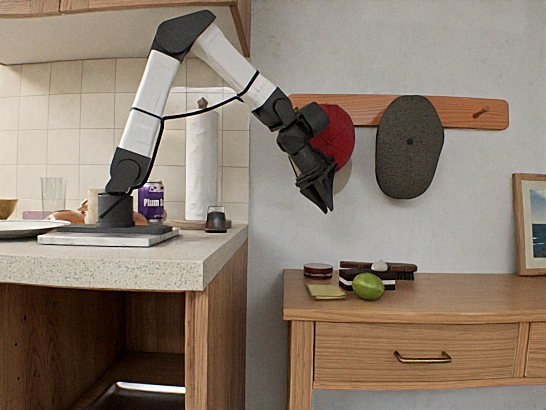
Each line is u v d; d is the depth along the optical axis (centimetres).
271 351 112.8
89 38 94.4
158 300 111.3
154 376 96.5
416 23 108.0
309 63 109.4
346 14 108.6
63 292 78.7
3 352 59.0
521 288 88.8
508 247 109.4
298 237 111.3
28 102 111.6
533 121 107.8
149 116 69.7
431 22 107.8
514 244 109.3
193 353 56.1
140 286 49.9
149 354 109.9
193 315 55.9
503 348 72.1
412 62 108.4
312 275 96.6
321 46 109.1
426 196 109.7
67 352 79.5
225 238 74.2
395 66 108.7
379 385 73.6
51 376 72.8
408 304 76.2
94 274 50.1
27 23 82.9
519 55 107.2
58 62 110.9
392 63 108.6
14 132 112.1
